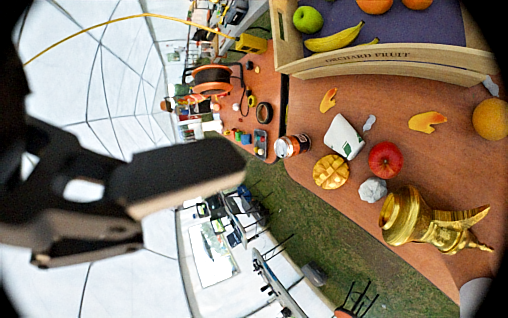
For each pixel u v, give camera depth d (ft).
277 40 0.623
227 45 2.013
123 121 8.196
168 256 5.491
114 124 6.561
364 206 0.719
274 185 6.089
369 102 0.521
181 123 22.630
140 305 1.808
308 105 1.008
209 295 4.225
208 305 3.714
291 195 5.072
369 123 0.550
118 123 7.215
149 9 2.966
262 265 4.092
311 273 3.873
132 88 8.415
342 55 0.357
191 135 23.402
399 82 0.281
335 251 3.191
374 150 0.489
